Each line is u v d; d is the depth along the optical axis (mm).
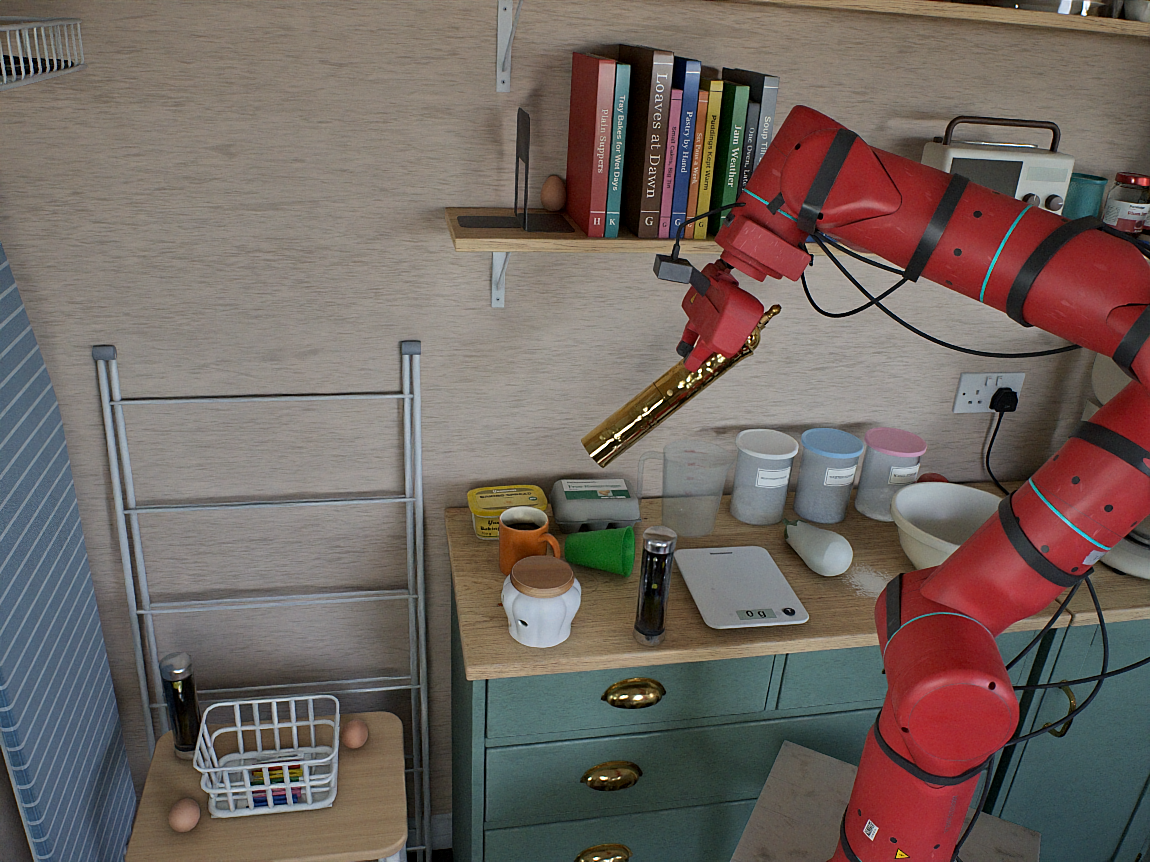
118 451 1563
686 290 1641
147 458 1579
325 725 1546
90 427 1536
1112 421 883
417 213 1492
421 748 1975
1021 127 1631
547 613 1318
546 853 1548
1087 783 1784
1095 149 1678
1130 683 1678
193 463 1599
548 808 1502
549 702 1405
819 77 1523
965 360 1821
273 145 1405
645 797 1535
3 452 1165
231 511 1652
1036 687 978
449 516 1685
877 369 1790
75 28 1284
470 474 1714
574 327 1630
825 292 1696
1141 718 1730
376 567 1760
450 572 1798
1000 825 1256
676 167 1334
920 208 900
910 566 1620
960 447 1911
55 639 1332
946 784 945
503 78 1424
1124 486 870
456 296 1564
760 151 1348
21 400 1229
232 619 1748
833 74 1526
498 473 1725
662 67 1270
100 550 1634
